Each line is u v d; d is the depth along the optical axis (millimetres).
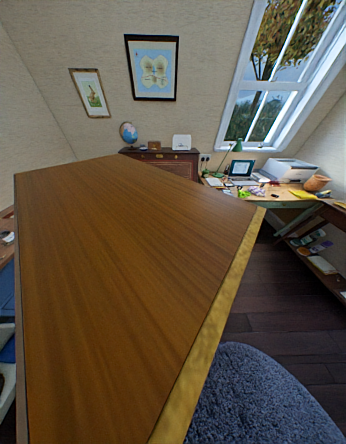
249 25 821
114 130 1283
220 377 738
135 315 119
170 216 236
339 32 915
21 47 885
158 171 425
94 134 1308
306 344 874
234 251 177
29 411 80
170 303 127
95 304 125
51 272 150
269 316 994
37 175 384
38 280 142
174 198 288
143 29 838
